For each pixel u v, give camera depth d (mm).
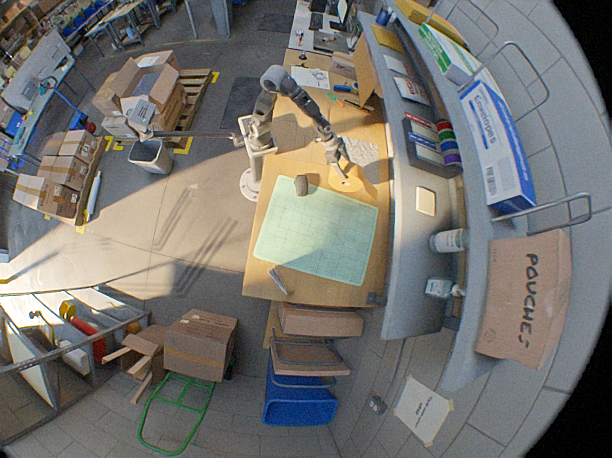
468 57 250
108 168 2012
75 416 370
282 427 884
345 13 1097
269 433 813
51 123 2231
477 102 203
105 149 2070
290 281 944
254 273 949
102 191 1950
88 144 1789
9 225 1786
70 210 1679
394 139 570
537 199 186
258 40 2511
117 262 1789
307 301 924
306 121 1121
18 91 1335
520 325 85
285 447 676
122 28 2421
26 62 1178
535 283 82
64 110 2281
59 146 1629
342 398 913
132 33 2288
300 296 929
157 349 1209
